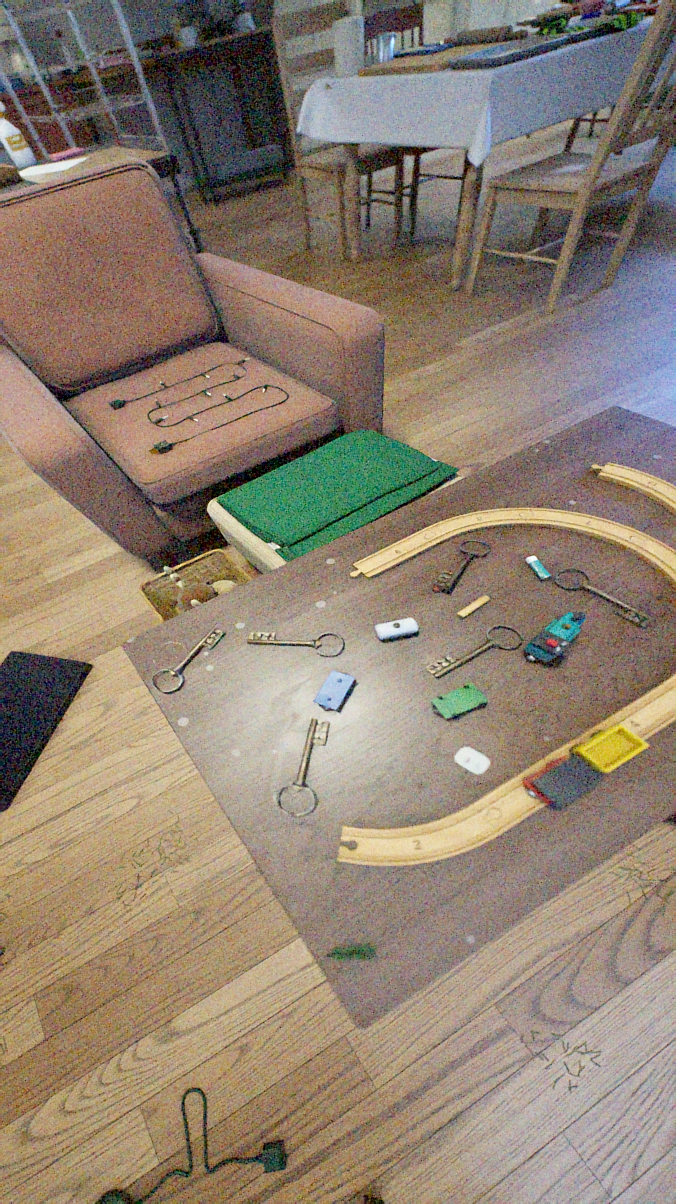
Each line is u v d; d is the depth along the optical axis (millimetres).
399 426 1528
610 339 1657
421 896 411
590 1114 592
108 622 1202
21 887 850
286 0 3046
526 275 2063
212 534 1346
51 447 751
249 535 870
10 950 793
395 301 2098
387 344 1870
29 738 1002
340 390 983
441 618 579
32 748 987
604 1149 573
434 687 526
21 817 928
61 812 922
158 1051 688
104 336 1050
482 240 1805
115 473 868
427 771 473
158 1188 607
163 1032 700
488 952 701
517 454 741
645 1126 579
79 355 1055
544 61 1398
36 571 1360
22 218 845
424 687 528
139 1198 604
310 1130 618
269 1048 672
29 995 751
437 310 1985
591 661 518
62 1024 723
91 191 870
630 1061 614
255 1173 603
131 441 980
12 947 795
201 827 867
